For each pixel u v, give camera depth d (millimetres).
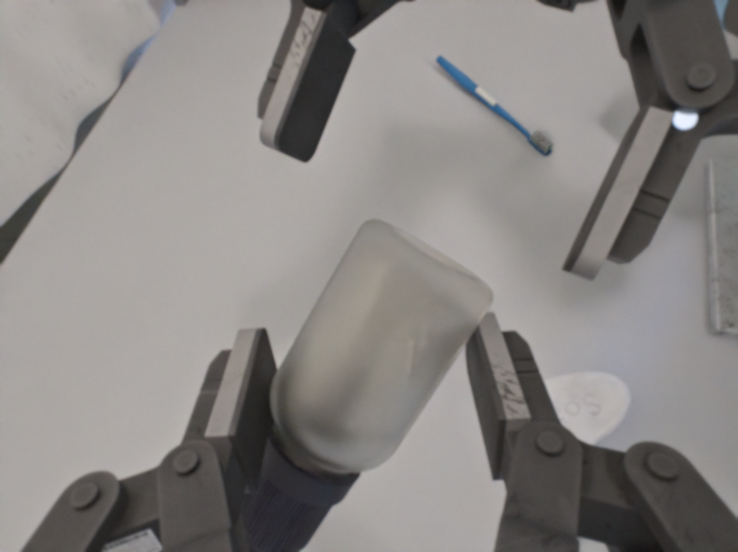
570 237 450
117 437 440
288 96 129
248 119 613
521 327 418
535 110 530
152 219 562
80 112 674
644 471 87
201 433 109
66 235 576
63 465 437
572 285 427
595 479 91
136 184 595
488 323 124
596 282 424
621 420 343
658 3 98
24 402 477
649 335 394
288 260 498
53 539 86
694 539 76
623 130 496
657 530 81
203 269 513
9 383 491
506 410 102
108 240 559
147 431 438
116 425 446
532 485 86
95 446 440
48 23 592
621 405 344
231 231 530
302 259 495
